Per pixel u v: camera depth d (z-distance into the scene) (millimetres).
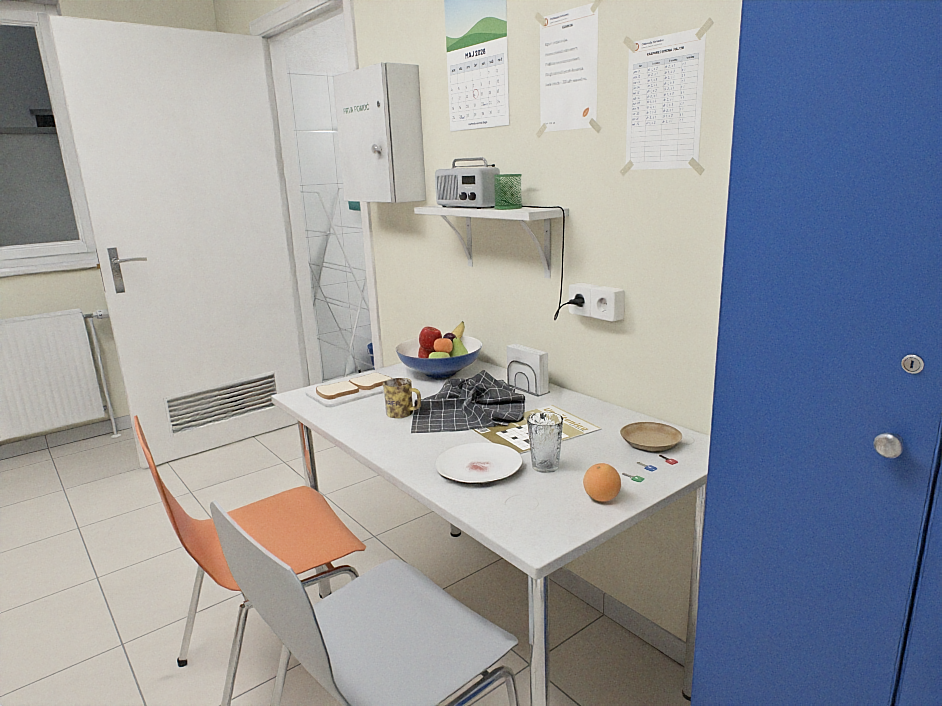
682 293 1575
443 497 1333
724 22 1356
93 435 3598
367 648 1309
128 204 2899
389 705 1165
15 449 3376
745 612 1013
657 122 1530
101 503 2860
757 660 1014
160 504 2832
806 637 939
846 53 742
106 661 1920
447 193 2007
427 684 1205
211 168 3102
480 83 1983
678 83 1467
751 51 826
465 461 1479
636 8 1512
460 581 2230
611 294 1698
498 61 1902
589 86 1664
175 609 2140
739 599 1017
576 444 1561
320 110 4047
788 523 923
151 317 3055
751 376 921
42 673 1882
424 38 2158
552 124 1790
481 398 1871
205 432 3334
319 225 4197
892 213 740
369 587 1485
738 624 1029
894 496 802
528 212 1713
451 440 1610
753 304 896
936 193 703
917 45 688
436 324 2464
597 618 2025
